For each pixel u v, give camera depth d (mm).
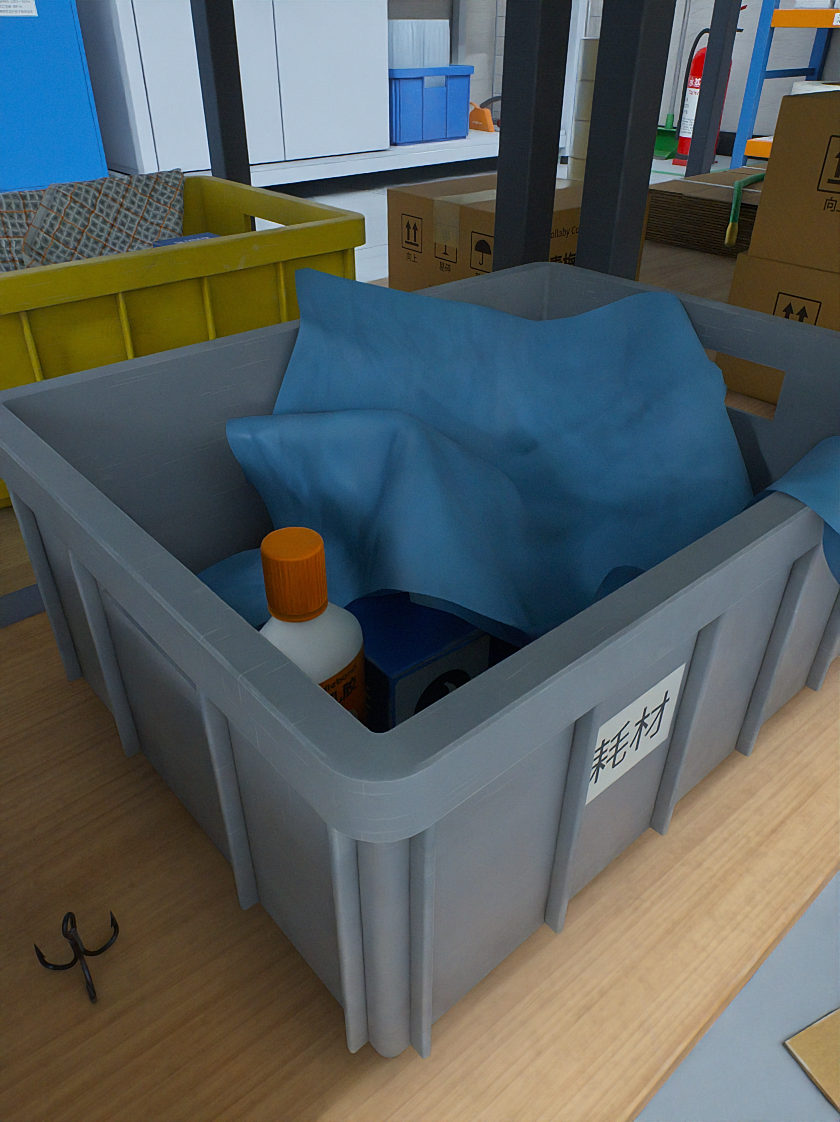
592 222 683
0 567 556
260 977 319
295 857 272
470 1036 301
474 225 954
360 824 194
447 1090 286
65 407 385
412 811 194
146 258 594
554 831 290
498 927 293
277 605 311
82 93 1986
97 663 402
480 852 256
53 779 402
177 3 2022
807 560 332
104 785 399
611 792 311
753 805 389
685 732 323
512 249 759
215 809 330
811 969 487
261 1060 294
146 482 430
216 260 631
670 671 298
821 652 423
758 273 758
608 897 348
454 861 246
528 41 665
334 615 331
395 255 1087
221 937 333
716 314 485
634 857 365
